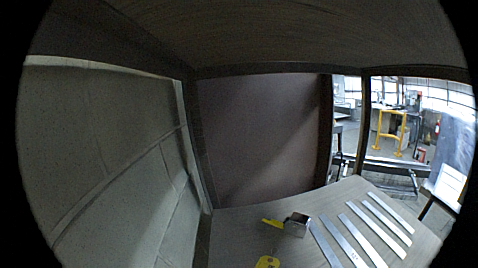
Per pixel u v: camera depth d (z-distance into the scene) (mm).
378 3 57
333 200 442
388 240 161
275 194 795
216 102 639
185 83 383
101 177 108
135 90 212
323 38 197
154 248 157
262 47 261
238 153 706
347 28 139
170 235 230
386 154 2187
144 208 182
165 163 311
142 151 226
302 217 329
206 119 651
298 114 697
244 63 399
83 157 84
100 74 116
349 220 320
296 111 692
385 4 52
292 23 153
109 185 119
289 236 338
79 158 77
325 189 519
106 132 132
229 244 333
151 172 240
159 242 184
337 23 132
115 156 145
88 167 89
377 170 812
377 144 2558
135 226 140
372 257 147
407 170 581
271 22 152
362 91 466
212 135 671
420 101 1738
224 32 174
